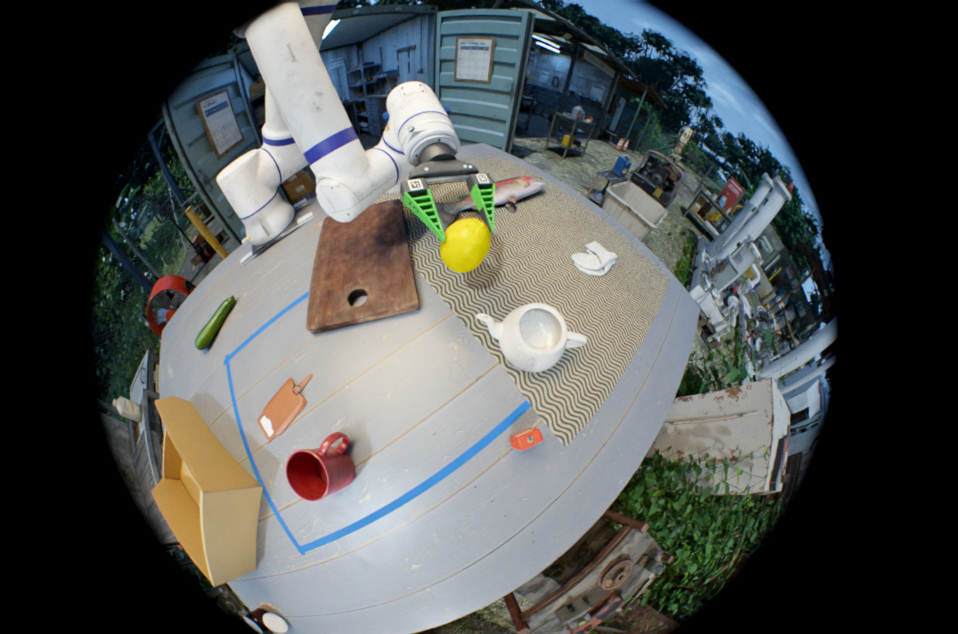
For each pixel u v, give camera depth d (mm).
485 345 420
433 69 1518
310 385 362
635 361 420
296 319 422
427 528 266
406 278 445
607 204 1717
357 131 3511
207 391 310
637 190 1866
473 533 265
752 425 311
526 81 4029
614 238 617
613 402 377
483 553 246
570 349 425
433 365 399
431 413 360
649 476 605
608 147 4375
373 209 554
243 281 465
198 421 249
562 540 252
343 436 284
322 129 200
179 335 357
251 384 343
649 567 281
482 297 469
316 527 236
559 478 312
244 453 271
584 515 274
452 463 323
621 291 509
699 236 2636
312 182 2299
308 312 400
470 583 211
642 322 469
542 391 385
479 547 252
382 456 320
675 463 497
